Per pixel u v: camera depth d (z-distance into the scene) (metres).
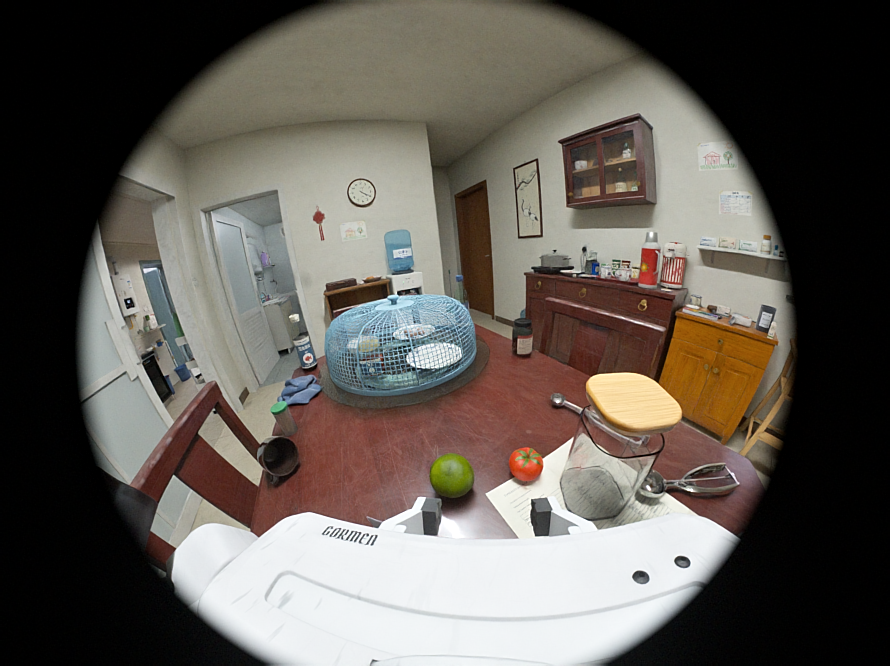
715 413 0.854
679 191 0.960
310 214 1.921
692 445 0.291
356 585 0.053
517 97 1.536
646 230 1.288
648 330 0.480
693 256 1.028
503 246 2.906
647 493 0.232
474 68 1.164
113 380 0.554
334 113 1.543
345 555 0.067
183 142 1.036
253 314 2.434
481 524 0.279
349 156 1.865
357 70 1.061
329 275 2.198
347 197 2.010
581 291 1.606
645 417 0.175
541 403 0.514
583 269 1.939
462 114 1.877
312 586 0.051
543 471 0.344
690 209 0.941
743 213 0.639
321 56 0.838
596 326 0.647
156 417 0.796
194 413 0.338
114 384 0.556
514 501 0.304
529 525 0.263
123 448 0.518
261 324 2.646
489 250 3.189
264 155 1.524
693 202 0.904
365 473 0.385
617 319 0.564
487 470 0.368
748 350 0.654
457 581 0.056
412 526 0.107
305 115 1.445
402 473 0.381
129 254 1.731
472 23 0.721
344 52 0.857
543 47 0.865
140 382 0.731
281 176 1.672
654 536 0.053
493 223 2.939
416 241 2.459
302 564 0.059
